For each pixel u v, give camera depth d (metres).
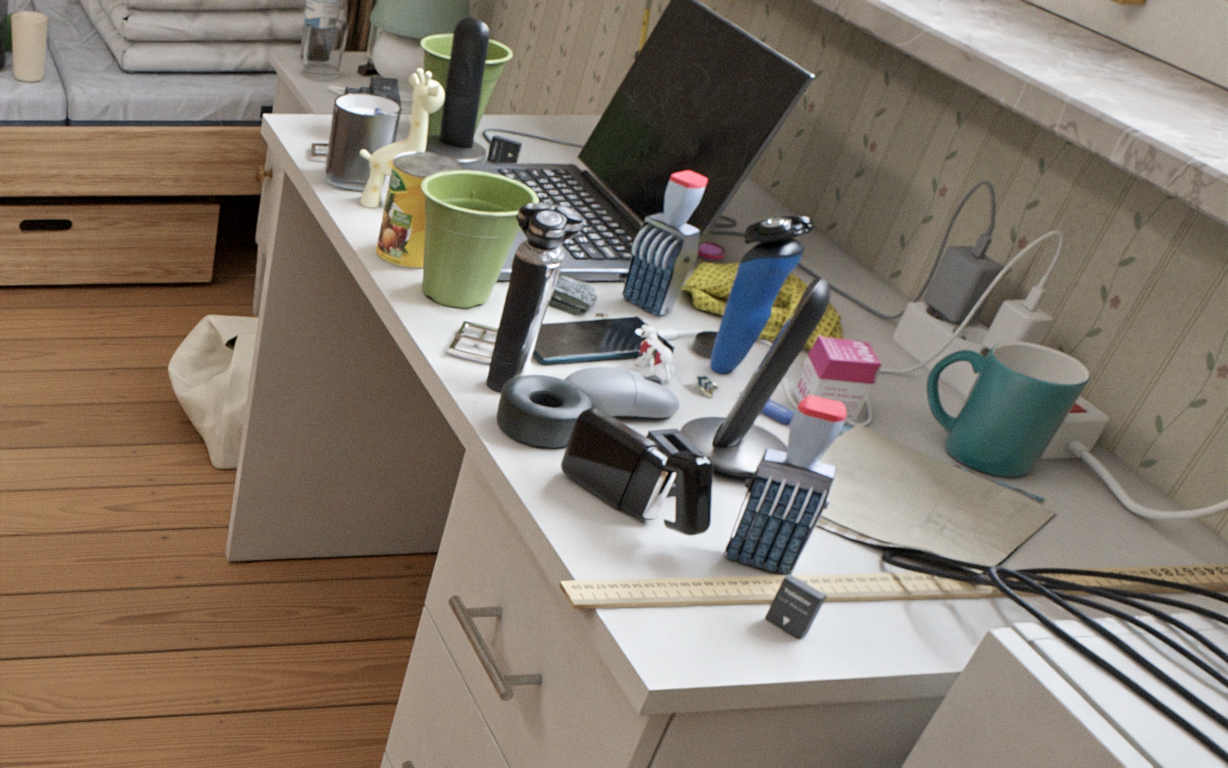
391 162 1.583
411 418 2.176
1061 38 1.291
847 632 1.034
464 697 1.346
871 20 1.373
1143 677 0.880
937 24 1.307
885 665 1.006
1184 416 1.190
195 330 2.620
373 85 1.765
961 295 1.340
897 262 1.516
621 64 2.052
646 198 1.570
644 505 1.122
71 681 2.074
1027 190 1.339
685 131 1.529
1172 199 1.190
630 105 1.636
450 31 2.404
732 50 1.481
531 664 1.198
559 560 1.093
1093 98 1.151
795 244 1.246
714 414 1.281
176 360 2.618
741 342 1.309
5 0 2.774
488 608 1.249
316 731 2.016
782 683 0.987
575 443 1.153
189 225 3.024
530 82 2.338
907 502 1.171
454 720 1.374
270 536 2.296
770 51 1.425
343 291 2.010
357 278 1.523
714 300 1.439
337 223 1.583
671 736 1.027
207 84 2.863
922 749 0.981
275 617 2.218
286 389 2.108
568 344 1.358
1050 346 1.323
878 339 1.420
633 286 1.444
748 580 1.071
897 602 1.067
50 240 3.003
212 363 2.636
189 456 2.581
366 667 2.133
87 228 2.997
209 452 2.548
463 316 1.414
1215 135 1.092
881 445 1.243
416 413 2.171
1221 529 1.162
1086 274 1.279
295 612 2.231
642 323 1.402
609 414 1.137
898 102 1.501
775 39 1.699
